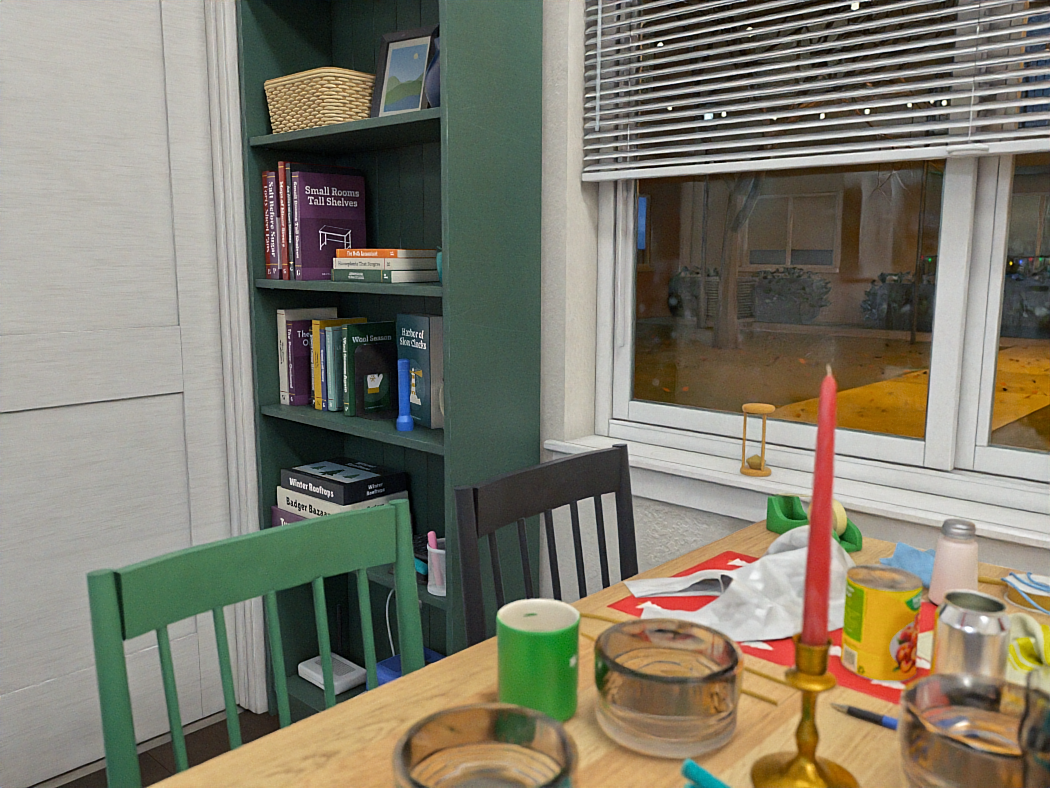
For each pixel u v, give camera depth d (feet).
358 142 6.658
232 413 7.311
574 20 5.804
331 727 2.772
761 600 3.484
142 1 6.574
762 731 2.755
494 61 5.575
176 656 7.311
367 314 7.430
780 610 3.475
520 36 5.716
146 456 6.973
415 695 2.974
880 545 4.519
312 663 7.723
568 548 6.286
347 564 3.620
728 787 2.279
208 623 7.488
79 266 6.456
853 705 2.916
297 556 3.457
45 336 6.314
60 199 6.314
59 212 6.319
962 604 2.927
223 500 7.465
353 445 7.776
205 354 7.206
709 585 3.953
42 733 6.599
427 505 7.176
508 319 5.920
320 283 6.467
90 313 6.548
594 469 4.732
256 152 6.964
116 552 6.883
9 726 6.425
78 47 6.291
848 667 3.155
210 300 7.186
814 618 2.370
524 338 6.054
